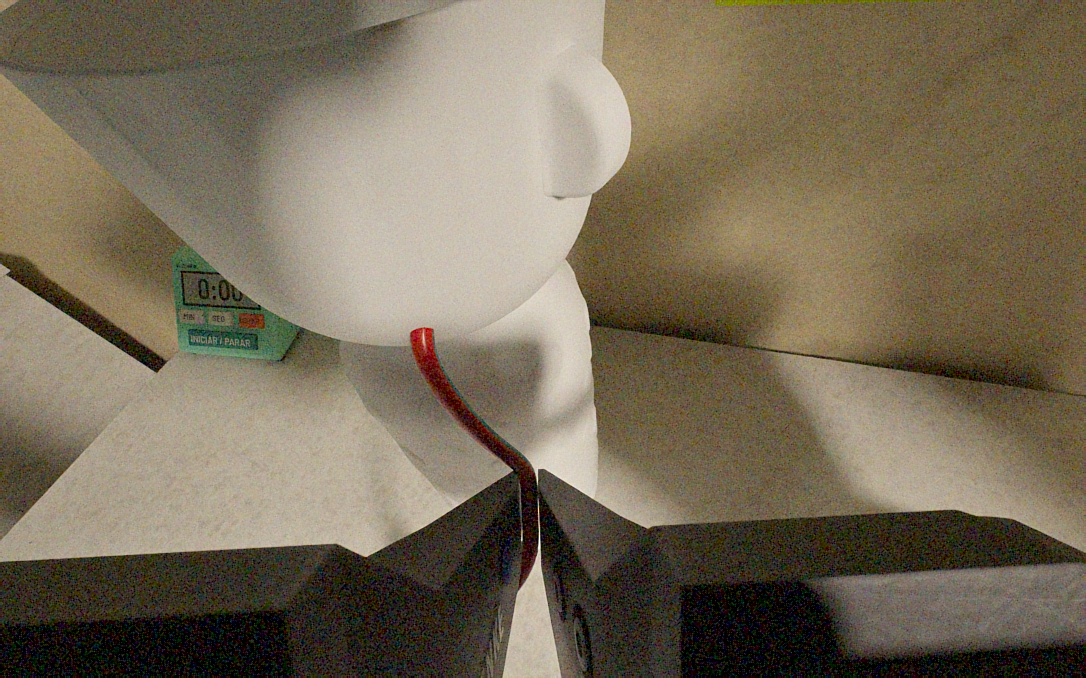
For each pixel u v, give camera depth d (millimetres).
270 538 211
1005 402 219
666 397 238
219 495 227
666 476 212
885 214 180
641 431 227
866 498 198
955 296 202
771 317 242
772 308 237
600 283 255
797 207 187
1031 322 203
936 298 205
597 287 259
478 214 54
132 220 331
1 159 311
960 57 134
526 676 170
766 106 159
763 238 203
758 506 200
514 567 82
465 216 53
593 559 51
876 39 136
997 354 223
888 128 155
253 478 231
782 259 210
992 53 132
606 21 151
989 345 219
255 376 273
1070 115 139
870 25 134
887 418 220
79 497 233
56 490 237
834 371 238
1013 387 224
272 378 270
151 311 466
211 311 271
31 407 421
